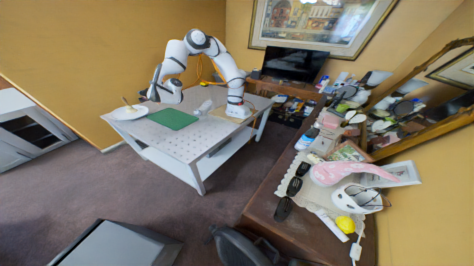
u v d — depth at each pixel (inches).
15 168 58.93
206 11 68.84
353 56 64.18
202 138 36.29
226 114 45.29
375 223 23.49
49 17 36.67
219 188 55.72
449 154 19.78
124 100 40.69
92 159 64.35
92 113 55.04
